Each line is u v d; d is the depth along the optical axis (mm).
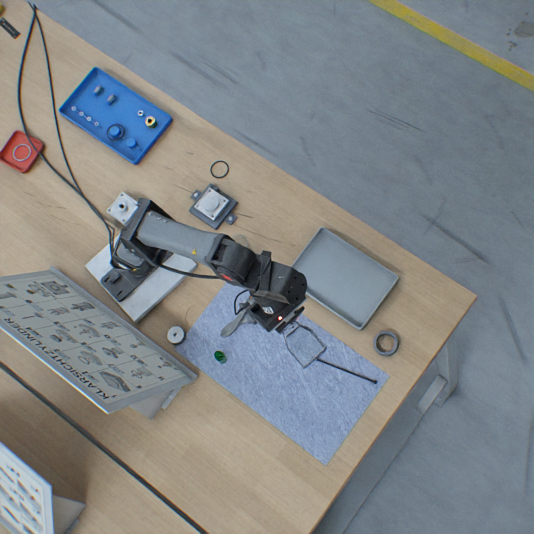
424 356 2118
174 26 3536
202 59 3472
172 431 2158
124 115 2441
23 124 2475
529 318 2976
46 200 2402
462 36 3327
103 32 3578
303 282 1765
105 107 2457
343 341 2159
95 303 2275
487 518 2811
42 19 2578
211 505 2091
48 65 2523
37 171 2433
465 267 3061
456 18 3353
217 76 3439
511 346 2957
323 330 2174
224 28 3498
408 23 3379
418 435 2917
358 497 2672
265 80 3402
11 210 2408
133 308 2251
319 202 2279
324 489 2062
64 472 2170
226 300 2236
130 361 2110
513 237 3067
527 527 2787
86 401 2215
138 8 3587
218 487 2101
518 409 2894
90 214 2369
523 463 2843
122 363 2086
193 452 2135
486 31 3318
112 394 1953
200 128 2396
